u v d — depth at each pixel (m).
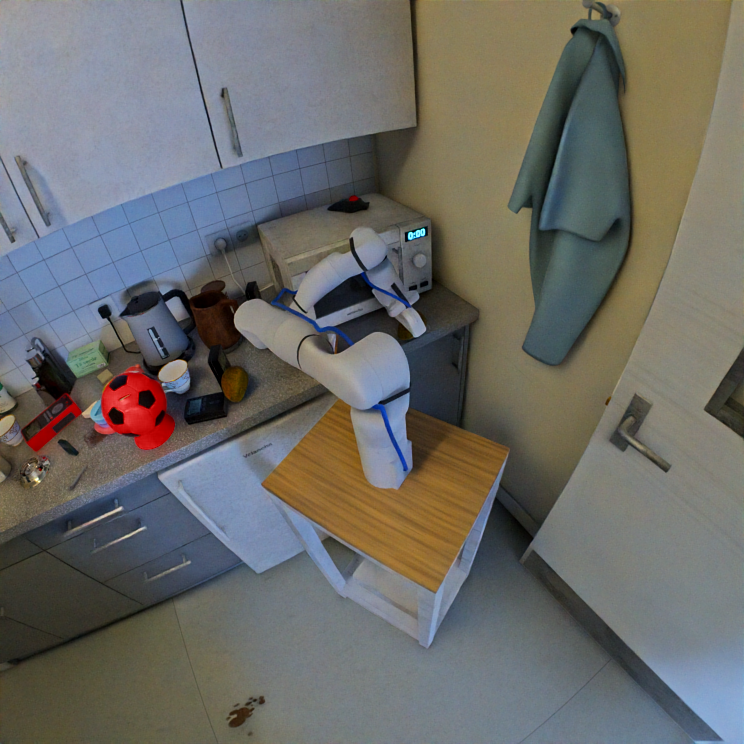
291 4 0.693
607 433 0.767
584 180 0.618
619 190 0.582
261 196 1.222
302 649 1.219
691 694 0.739
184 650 1.201
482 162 0.936
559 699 0.998
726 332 0.464
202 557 1.223
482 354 1.327
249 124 0.821
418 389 1.328
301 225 1.156
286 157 1.189
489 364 1.313
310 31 0.753
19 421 0.971
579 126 0.559
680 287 0.506
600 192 0.607
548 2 0.556
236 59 0.715
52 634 1.015
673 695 0.811
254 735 0.976
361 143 1.295
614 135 0.540
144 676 1.106
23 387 1.071
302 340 0.624
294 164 1.217
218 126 0.786
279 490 0.739
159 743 0.920
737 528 0.533
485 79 0.790
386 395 0.555
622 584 0.890
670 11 0.396
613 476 0.795
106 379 1.083
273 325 0.714
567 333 0.824
